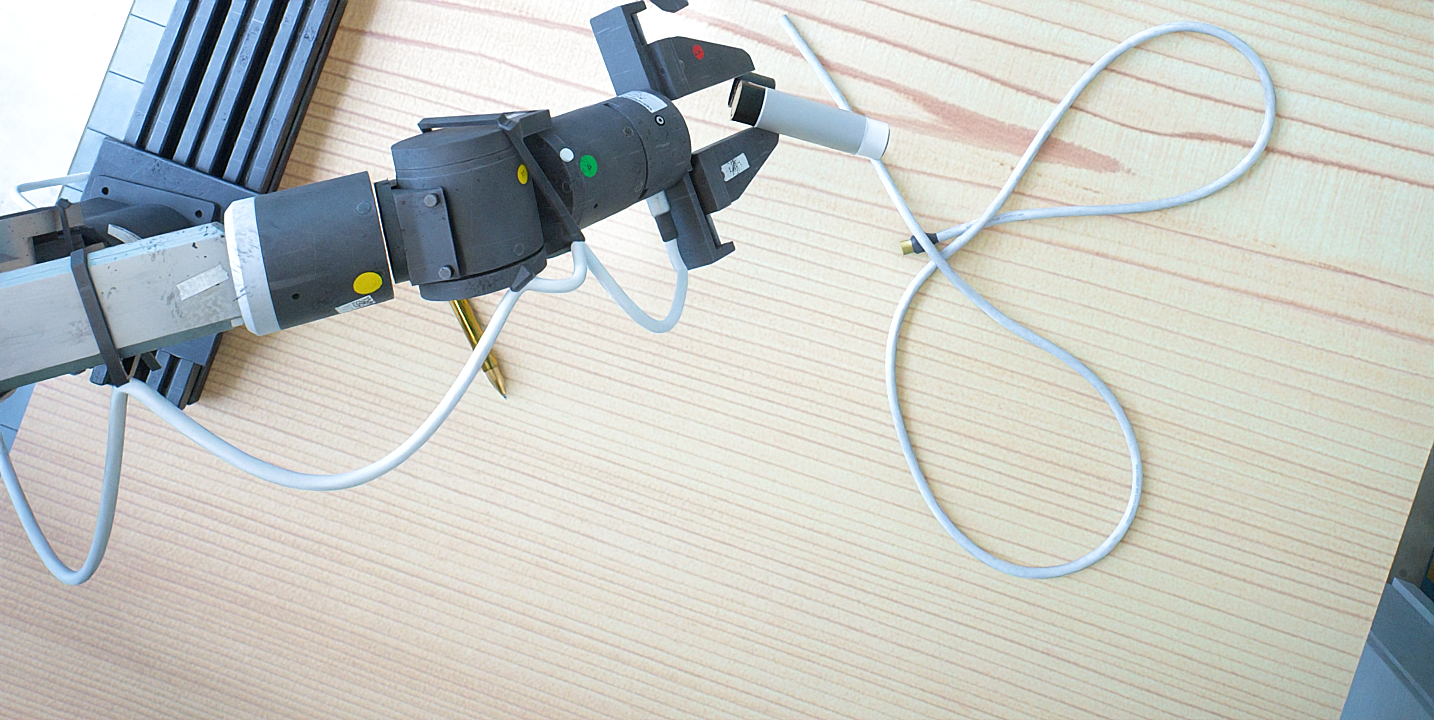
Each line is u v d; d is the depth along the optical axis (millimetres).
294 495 872
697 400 873
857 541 869
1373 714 1365
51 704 867
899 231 877
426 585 869
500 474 872
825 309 875
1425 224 875
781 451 871
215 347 845
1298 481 869
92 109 1718
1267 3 881
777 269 876
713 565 869
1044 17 882
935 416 872
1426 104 878
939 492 870
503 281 515
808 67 881
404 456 488
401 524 871
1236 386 872
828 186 878
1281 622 866
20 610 870
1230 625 866
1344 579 866
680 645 867
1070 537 868
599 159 570
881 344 874
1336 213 876
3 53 1720
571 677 866
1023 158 872
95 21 1722
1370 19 881
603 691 866
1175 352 873
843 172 878
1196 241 875
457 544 870
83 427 874
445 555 870
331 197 496
